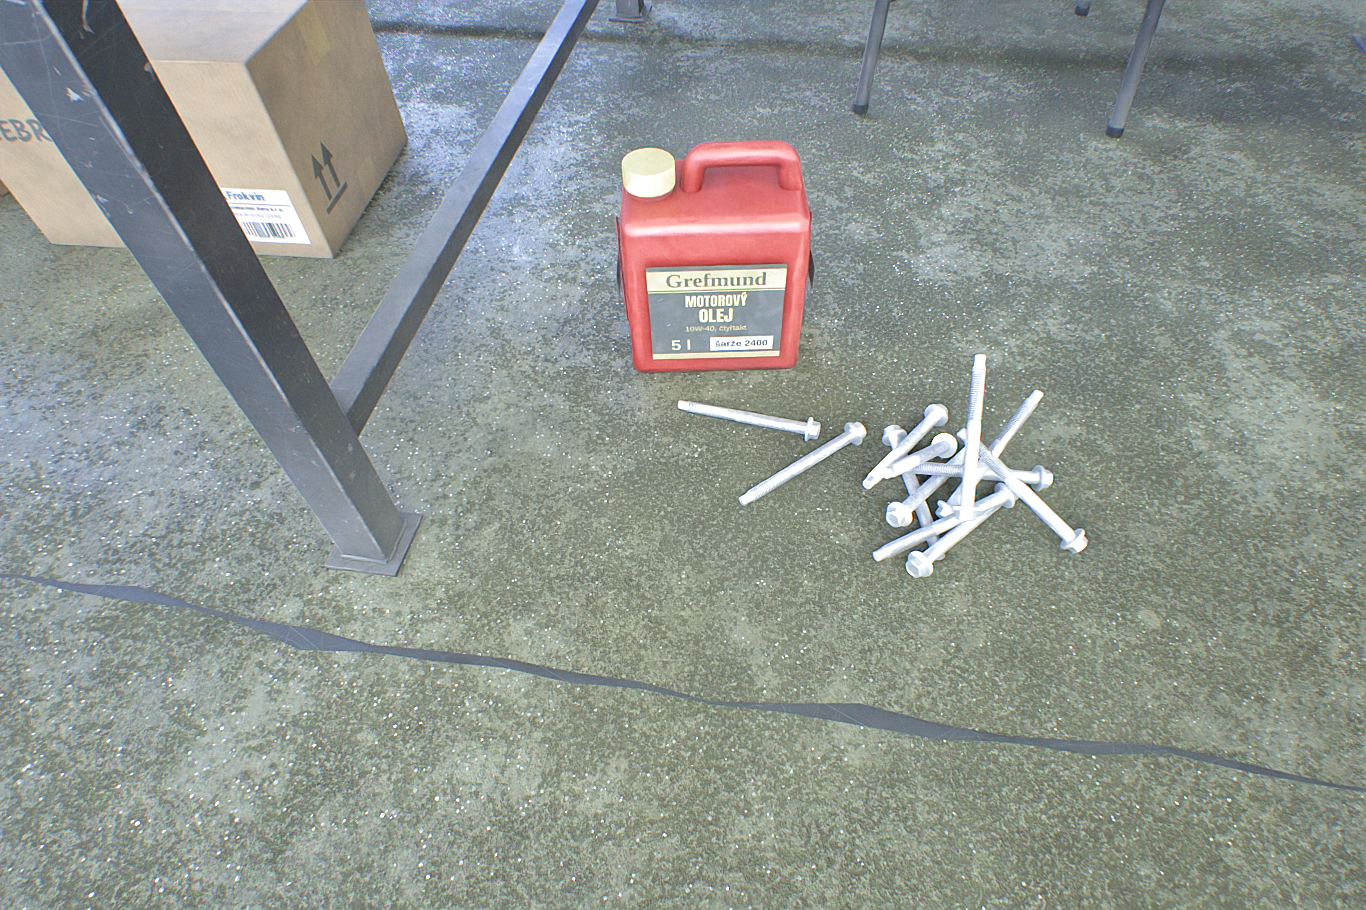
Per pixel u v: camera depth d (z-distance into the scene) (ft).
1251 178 3.593
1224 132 3.845
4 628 2.282
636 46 4.558
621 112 4.085
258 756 2.036
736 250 2.446
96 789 1.992
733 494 2.534
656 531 2.450
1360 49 4.354
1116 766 1.977
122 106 1.308
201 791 1.984
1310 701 2.071
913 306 3.089
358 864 1.871
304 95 3.054
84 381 2.916
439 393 2.843
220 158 3.012
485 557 2.403
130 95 1.321
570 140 3.921
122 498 2.571
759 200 2.445
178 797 1.976
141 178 1.374
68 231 3.377
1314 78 4.161
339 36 3.266
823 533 2.433
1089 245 3.308
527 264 3.304
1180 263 3.221
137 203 1.420
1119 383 2.806
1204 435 2.647
